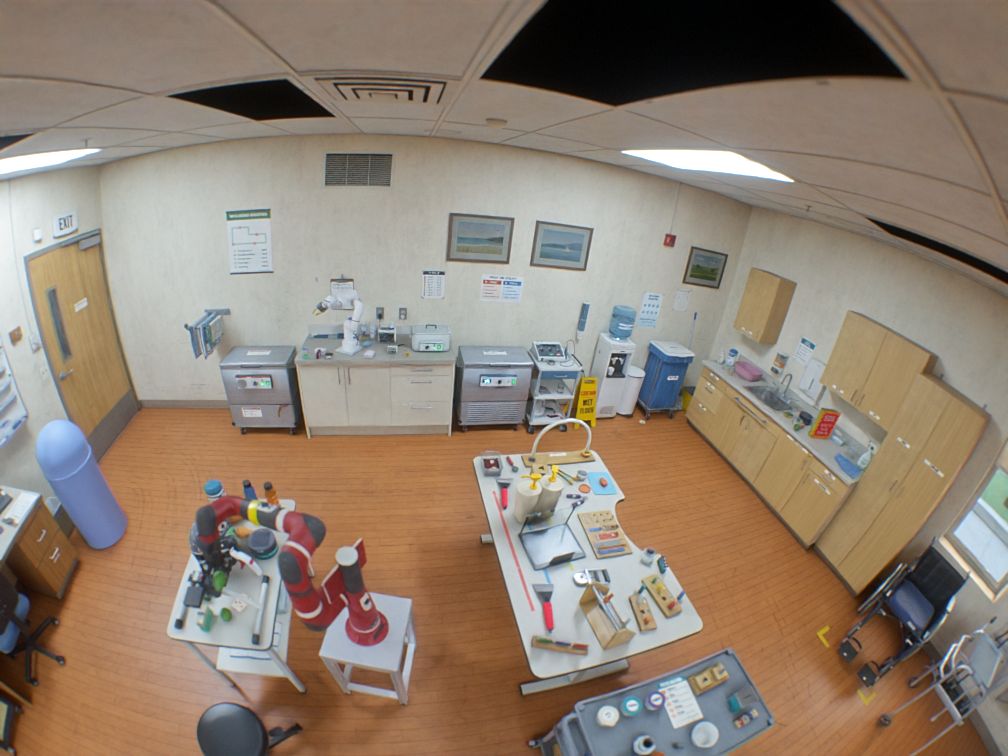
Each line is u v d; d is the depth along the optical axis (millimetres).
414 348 3604
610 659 1445
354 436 3795
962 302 1780
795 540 3036
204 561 1151
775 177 1758
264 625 1345
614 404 4577
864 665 1658
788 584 2579
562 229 3784
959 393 1801
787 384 3673
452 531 2931
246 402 3326
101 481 1946
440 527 2950
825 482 2748
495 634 2197
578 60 826
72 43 262
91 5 191
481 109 1708
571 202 3671
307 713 1511
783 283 3544
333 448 3583
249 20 511
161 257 2892
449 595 2419
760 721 1024
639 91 996
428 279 3747
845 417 3047
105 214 2456
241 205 2932
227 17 460
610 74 893
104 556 1860
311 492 3038
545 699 1823
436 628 2182
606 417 4677
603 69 862
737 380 3996
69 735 640
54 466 1514
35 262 1630
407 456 3651
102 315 2704
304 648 1868
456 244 3632
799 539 3009
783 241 3707
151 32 400
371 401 3609
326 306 3146
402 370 3530
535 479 2039
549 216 3699
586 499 2357
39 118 520
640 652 1479
